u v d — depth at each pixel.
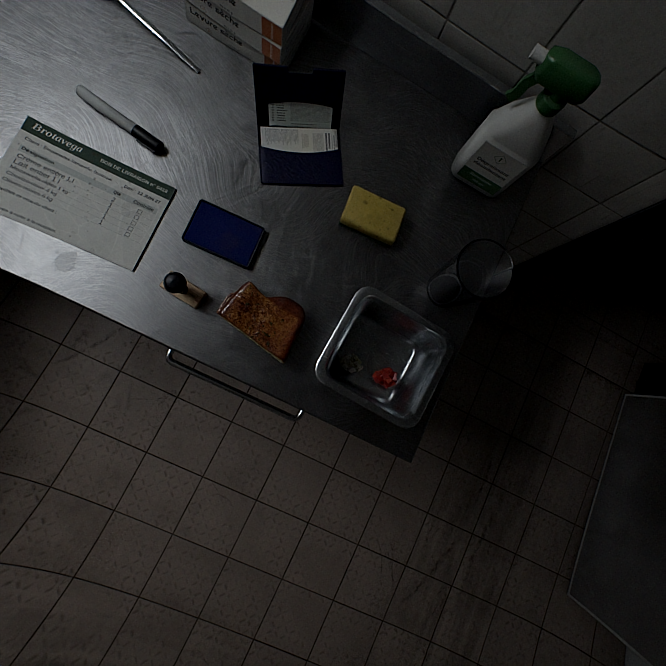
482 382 1.696
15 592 1.337
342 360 0.658
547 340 1.771
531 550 1.675
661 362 1.874
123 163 0.640
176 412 1.458
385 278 0.707
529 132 0.582
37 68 0.631
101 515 1.387
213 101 0.675
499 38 0.634
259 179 0.679
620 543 1.555
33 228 0.609
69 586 1.358
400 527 1.578
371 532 1.555
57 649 1.347
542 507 1.700
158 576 1.404
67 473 1.378
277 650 1.458
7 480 1.349
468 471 1.651
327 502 1.533
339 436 1.562
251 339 0.625
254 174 0.678
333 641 1.496
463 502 1.636
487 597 1.622
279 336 0.616
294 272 0.677
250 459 1.493
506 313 1.744
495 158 0.651
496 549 1.646
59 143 0.621
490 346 1.717
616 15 0.560
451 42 0.674
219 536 1.451
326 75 0.623
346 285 0.692
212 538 1.447
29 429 1.369
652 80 0.606
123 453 1.415
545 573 1.678
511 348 1.735
